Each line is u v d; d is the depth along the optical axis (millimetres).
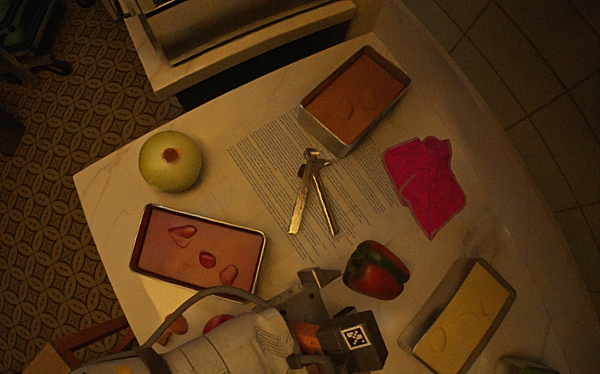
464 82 403
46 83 1568
